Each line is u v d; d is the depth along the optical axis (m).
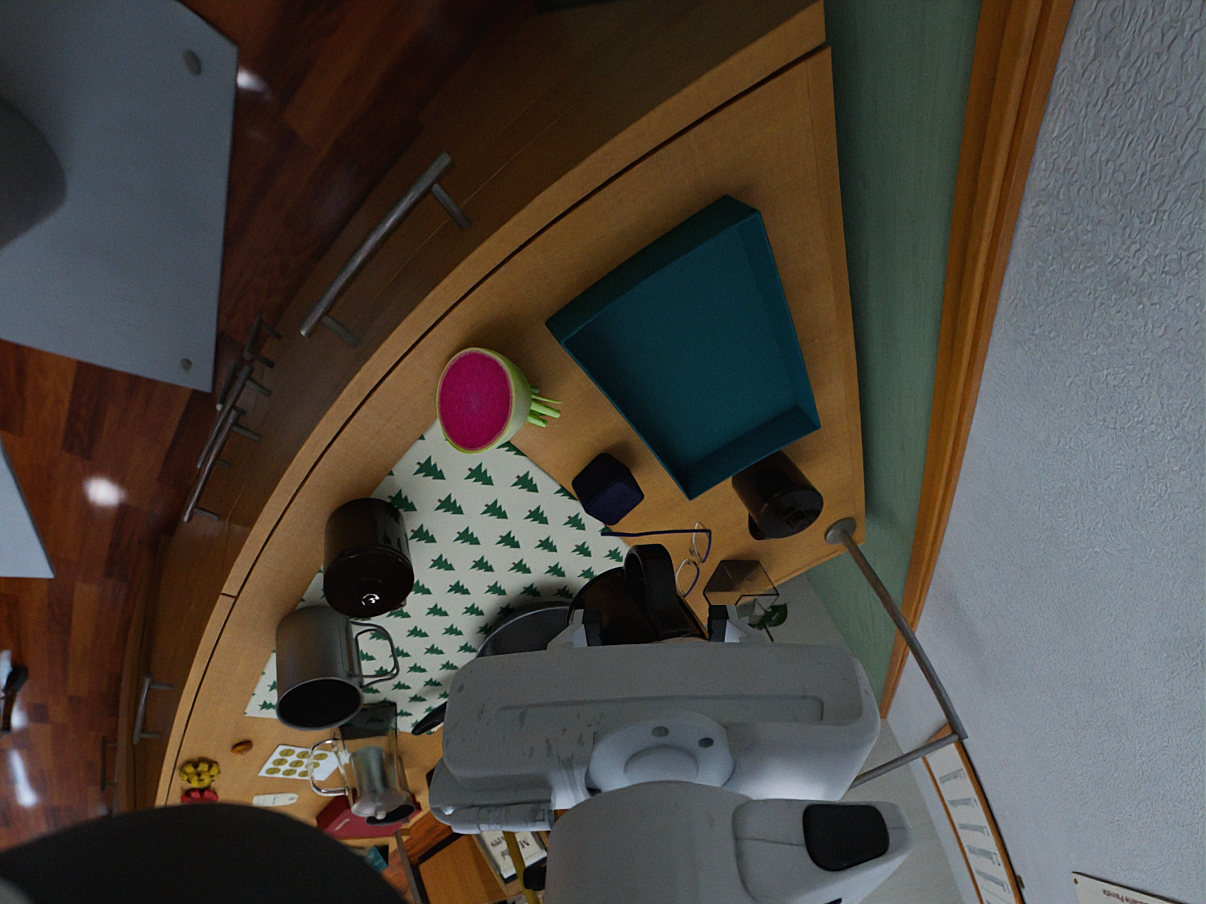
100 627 0.630
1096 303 0.098
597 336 0.228
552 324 0.200
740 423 0.363
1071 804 0.463
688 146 0.105
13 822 0.812
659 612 0.229
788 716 0.185
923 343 0.235
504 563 0.457
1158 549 0.167
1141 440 0.131
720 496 0.476
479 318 0.182
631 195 0.128
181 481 0.514
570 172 0.108
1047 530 0.268
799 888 0.128
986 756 0.728
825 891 0.136
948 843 1.448
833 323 0.252
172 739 0.378
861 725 0.171
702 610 0.739
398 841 1.031
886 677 1.217
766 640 1.795
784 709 0.187
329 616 0.373
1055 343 0.136
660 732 0.170
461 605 0.491
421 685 0.605
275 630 0.357
